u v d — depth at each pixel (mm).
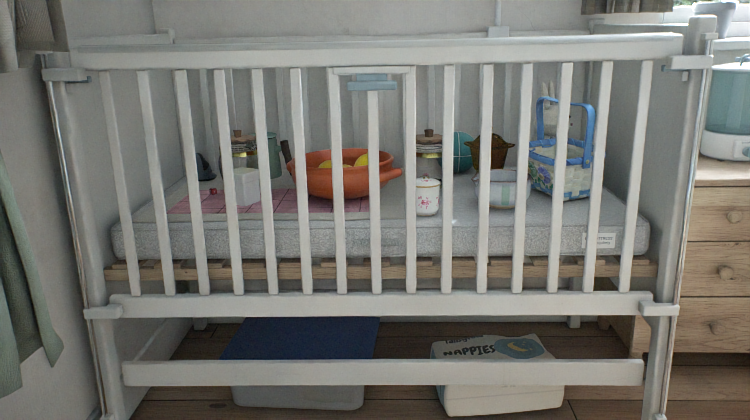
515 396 1580
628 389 1705
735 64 1704
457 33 1794
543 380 1441
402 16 1836
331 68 1214
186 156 1274
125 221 1319
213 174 1771
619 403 1645
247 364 1452
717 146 1739
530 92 1216
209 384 1471
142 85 1235
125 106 1526
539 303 1340
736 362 1829
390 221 1376
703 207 1590
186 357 1918
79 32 1424
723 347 1701
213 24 1859
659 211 1353
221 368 1457
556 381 1440
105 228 1414
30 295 924
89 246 1325
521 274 1327
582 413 1606
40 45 1065
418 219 1384
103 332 1383
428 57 1196
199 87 1914
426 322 2105
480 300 1342
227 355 1652
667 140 1310
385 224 1365
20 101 1199
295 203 1519
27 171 1218
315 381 1460
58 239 1324
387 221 1377
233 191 1294
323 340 1715
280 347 1683
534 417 1593
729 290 1652
